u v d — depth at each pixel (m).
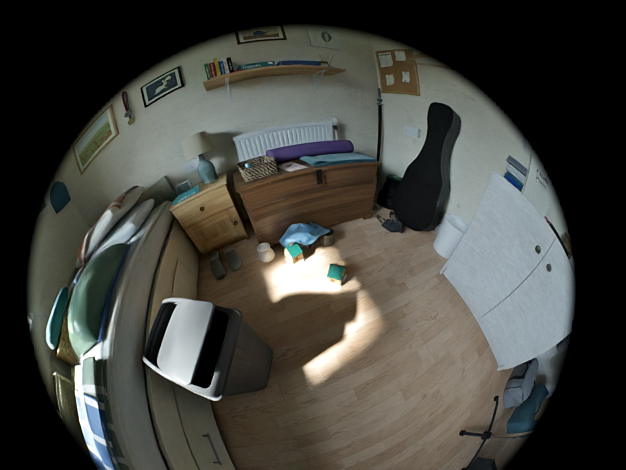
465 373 0.499
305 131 0.838
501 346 0.403
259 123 0.741
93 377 0.151
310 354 0.709
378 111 0.739
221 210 0.909
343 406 0.565
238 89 0.441
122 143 0.311
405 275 0.864
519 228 0.210
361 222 1.162
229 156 0.884
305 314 0.818
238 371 0.393
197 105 0.433
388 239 1.035
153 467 0.117
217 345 0.746
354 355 0.679
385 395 0.558
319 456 0.445
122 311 0.357
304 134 0.856
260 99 0.569
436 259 0.897
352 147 0.863
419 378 0.563
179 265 0.817
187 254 0.960
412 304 0.763
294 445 0.487
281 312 0.840
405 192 0.942
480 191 0.494
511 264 0.310
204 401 0.550
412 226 1.014
